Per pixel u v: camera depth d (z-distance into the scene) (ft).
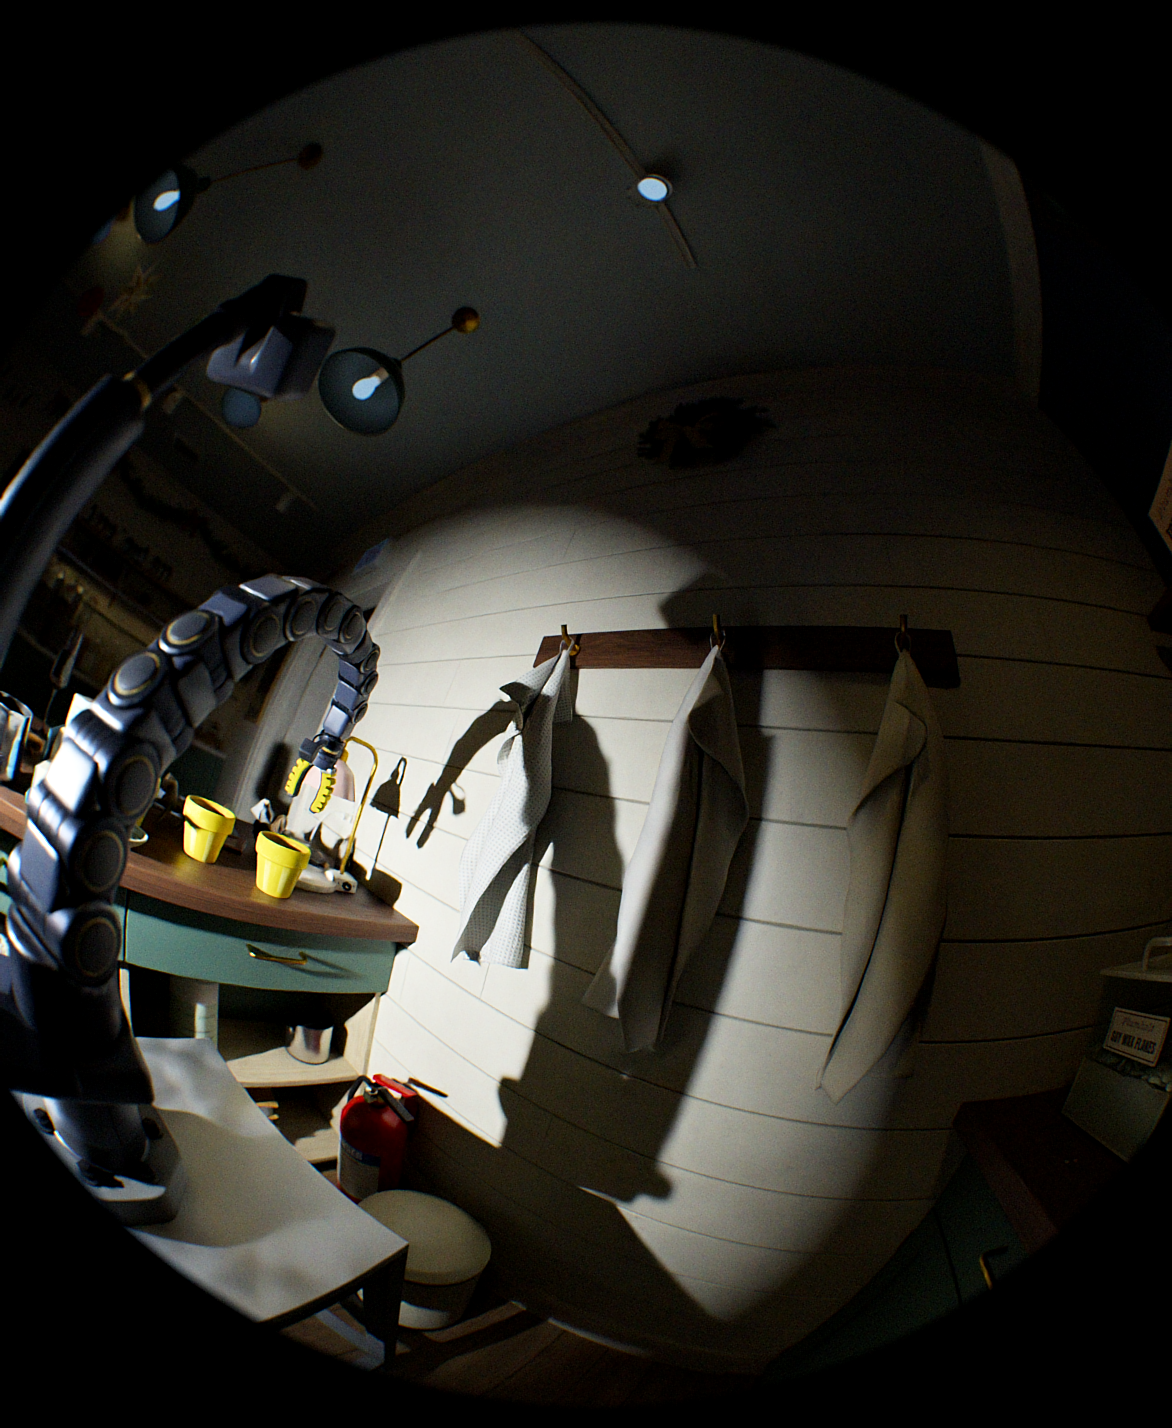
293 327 0.417
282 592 0.872
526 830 2.018
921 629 1.607
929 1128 0.630
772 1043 1.224
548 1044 1.630
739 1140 1.019
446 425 4.723
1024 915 0.887
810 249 1.530
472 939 2.017
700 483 2.937
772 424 2.776
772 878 1.575
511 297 2.761
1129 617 0.825
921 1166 0.509
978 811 1.204
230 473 5.671
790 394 3.042
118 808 0.377
